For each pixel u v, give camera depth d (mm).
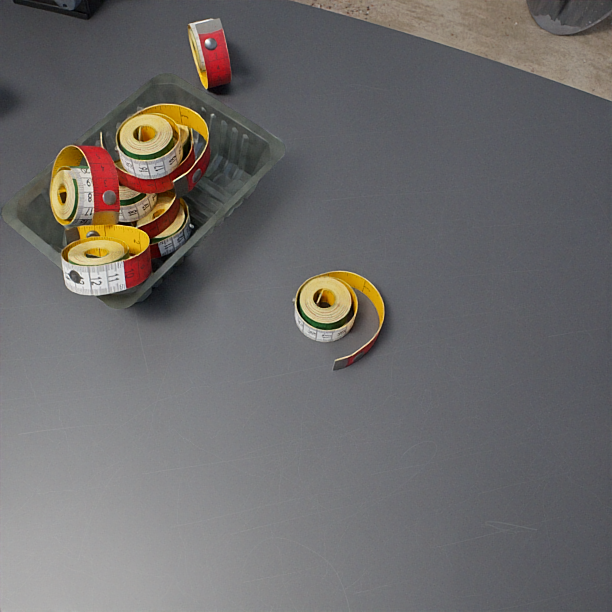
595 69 1605
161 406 480
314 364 496
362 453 470
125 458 463
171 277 523
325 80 612
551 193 567
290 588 431
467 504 456
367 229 546
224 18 645
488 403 487
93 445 466
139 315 509
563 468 468
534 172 576
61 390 482
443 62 628
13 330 501
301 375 493
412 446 473
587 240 548
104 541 439
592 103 614
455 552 442
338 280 504
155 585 429
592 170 580
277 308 514
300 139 582
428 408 485
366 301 519
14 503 447
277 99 601
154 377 489
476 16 1667
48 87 603
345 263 532
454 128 593
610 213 561
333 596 429
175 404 481
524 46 1627
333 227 546
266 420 478
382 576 435
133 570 432
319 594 429
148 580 430
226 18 645
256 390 487
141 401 481
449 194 563
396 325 511
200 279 523
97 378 487
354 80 614
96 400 480
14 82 606
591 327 515
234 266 528
